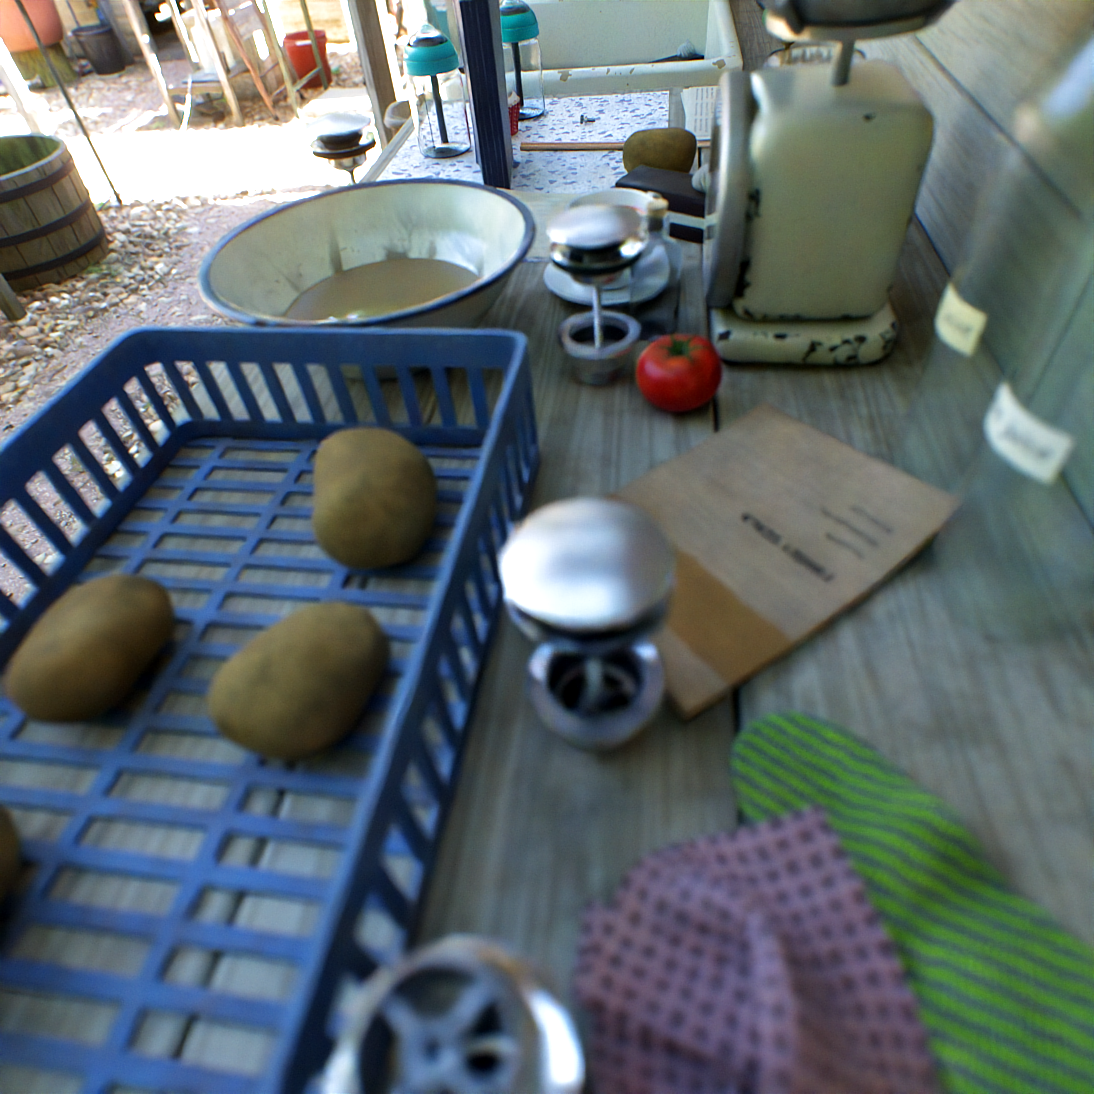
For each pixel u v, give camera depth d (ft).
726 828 0.992
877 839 0.920
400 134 3.311
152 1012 0.897
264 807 1.071
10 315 8.616
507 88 3.035
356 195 2.089
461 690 1.071
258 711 0.998
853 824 0.957
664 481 1.474
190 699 1.217
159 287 9.049
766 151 1.435
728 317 1.753
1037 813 0.974
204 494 1.599
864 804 0.978
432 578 1.357
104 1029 0.889
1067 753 1.028
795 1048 0.694
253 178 11.773
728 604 1.242
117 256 9.840
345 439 1.340
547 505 1.481
